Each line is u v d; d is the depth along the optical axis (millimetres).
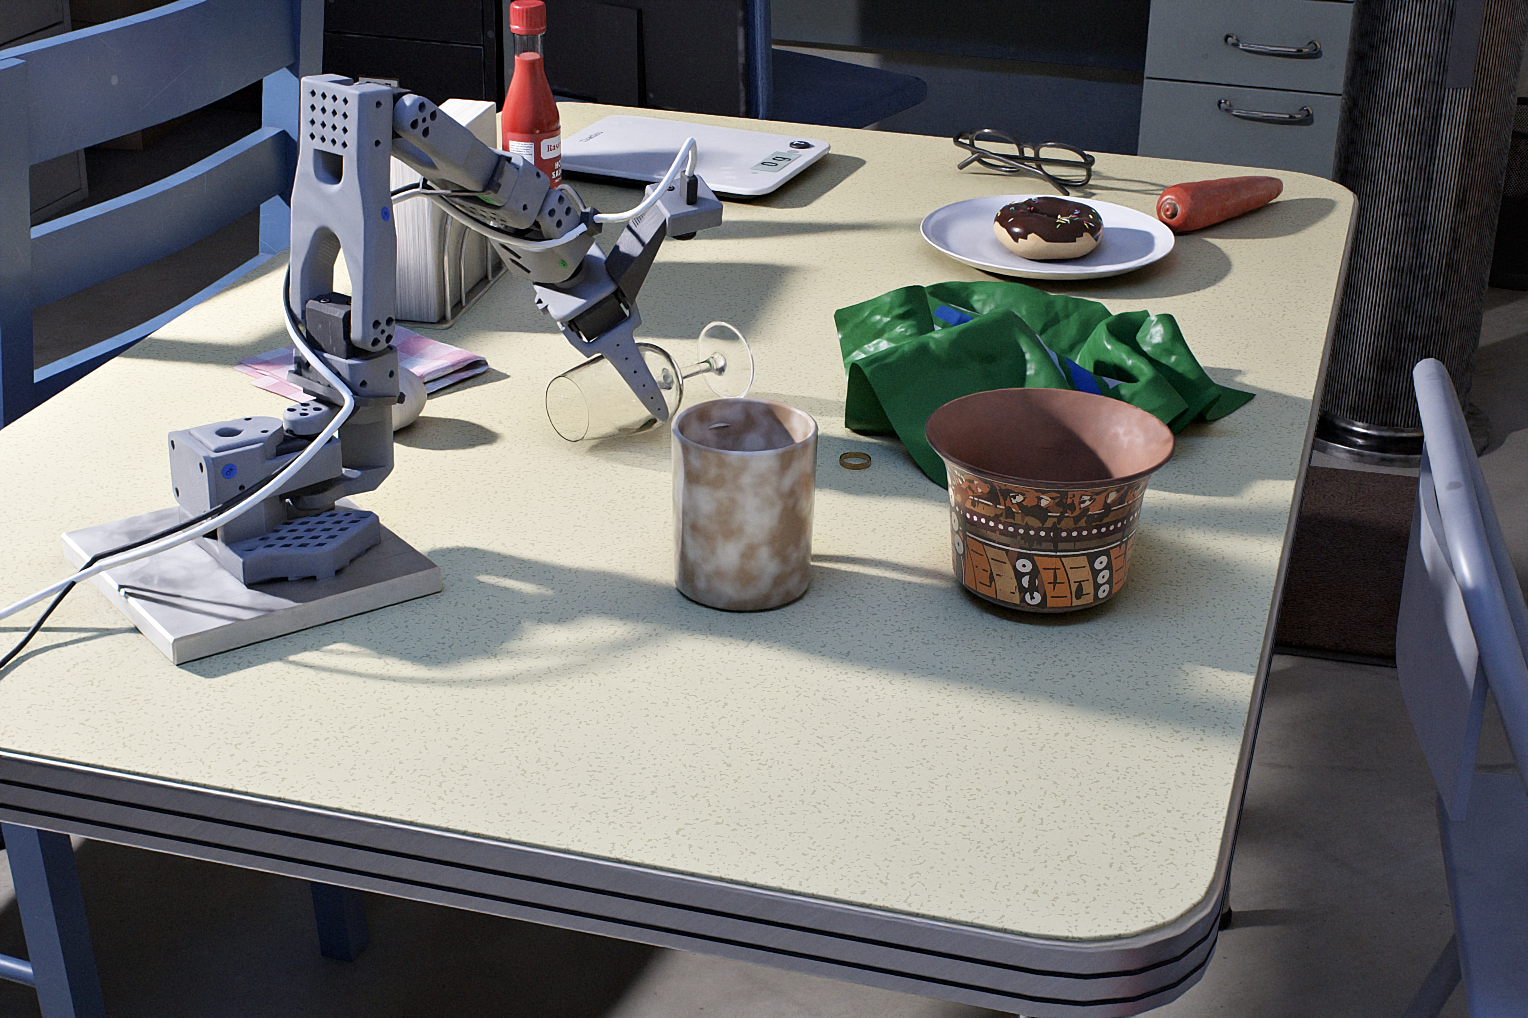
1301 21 3608
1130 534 1252
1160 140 3742
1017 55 4422
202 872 2365
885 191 1990
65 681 1178
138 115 1670
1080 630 1253
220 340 1628
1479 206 3279
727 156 2013
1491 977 1477
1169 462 1466
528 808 1078
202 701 1163
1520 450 3453
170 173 4603
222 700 1164
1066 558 1232
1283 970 2251
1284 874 2404
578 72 3328
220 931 2272
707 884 1030
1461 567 1294
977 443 1300
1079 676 1206
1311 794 2549
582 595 1279
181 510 1296
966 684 1196
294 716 1151
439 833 1062
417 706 1163
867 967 1022
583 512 1378
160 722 1143
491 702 1168
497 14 4128
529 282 1755
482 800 1084
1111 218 1888
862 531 1362
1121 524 1238
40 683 1176
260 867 1098
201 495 1240
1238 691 1195
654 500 1396
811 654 1222
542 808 1078
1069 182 2012
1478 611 1280
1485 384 3699
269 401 1527
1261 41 3636
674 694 1180
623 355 1428
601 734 1141
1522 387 3690
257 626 1215
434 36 4164
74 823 1120
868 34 4488
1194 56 3675
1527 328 3943
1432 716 1387
